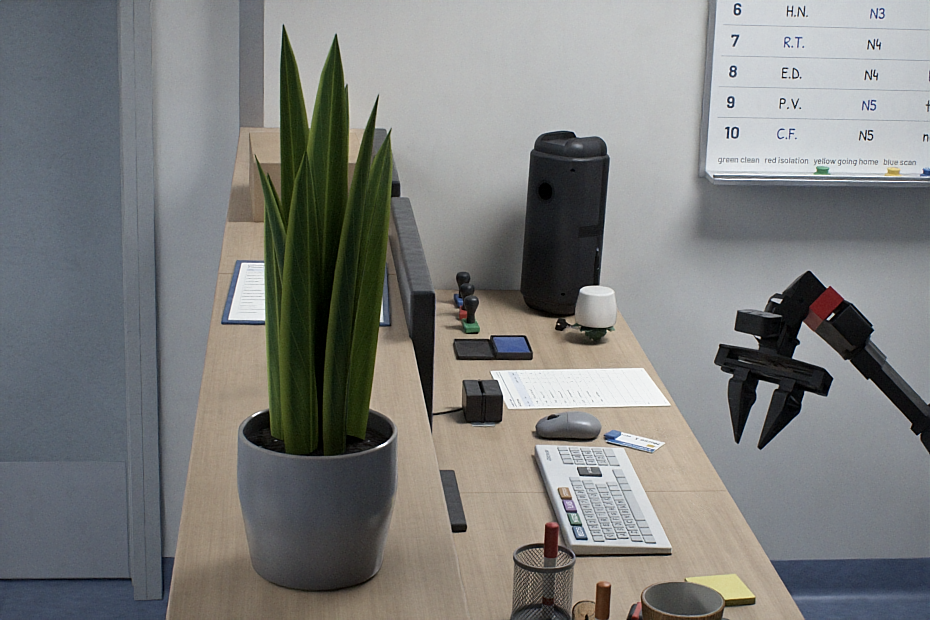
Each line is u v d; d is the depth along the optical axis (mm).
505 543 2586
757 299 3942
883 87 3813
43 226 3880
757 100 3795
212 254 3847
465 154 3784
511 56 3733
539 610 2295
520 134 3783
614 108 3786
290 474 1566
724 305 3939
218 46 3718
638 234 3872
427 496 1836
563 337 3555
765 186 3868
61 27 3759
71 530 4090
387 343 2328
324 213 1557
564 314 3683
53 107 3807
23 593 4062
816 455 4066
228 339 2322
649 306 3923
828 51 3779
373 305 1620
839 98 3811
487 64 3733
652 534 2595
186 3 3686
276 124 3728
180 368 3915
